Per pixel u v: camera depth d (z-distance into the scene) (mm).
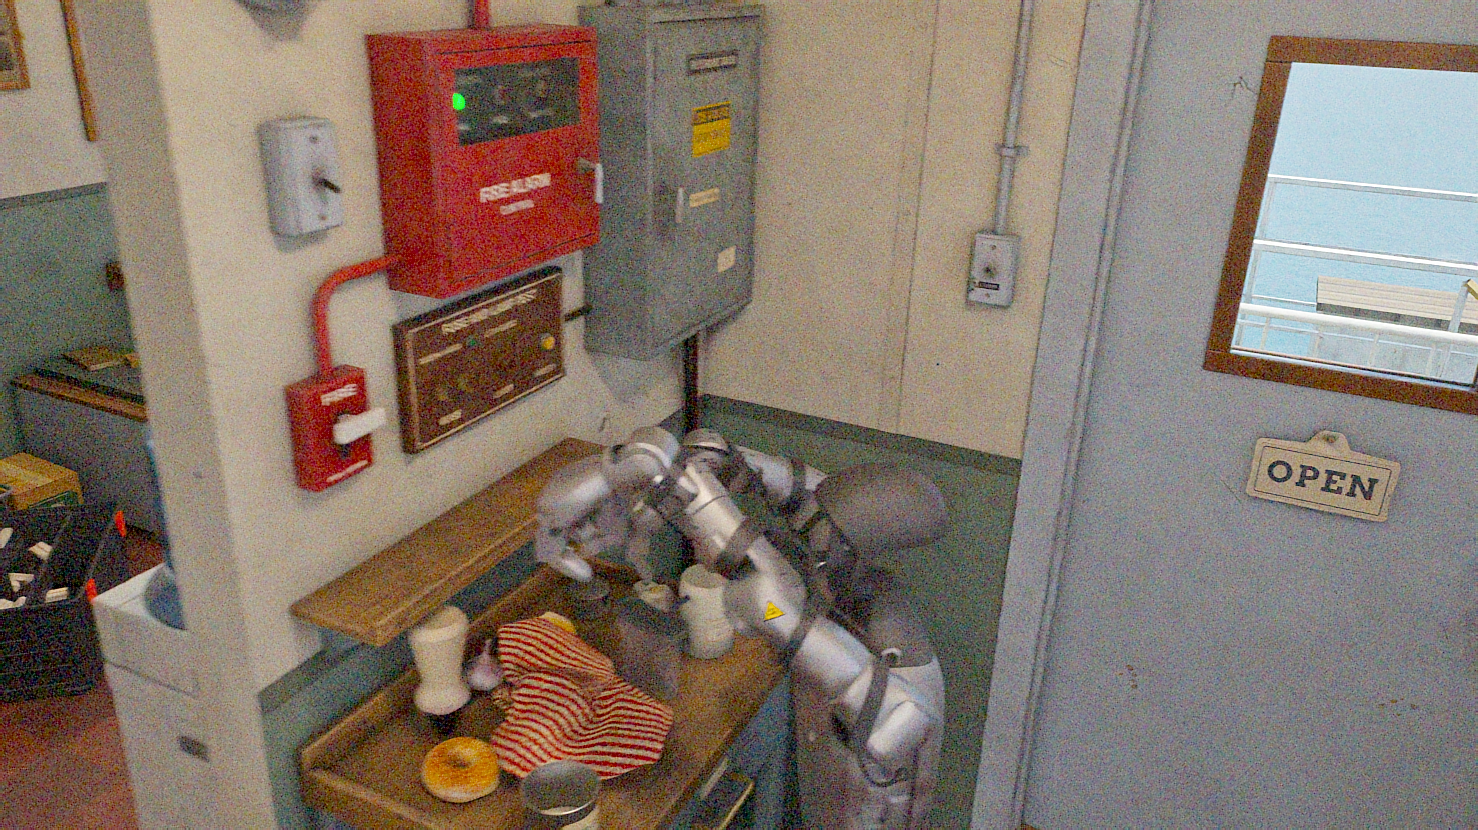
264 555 1246
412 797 1349
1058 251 1794
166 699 1561
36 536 3222
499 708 1511
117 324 4012
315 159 1150
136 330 1157
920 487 1152
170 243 1090
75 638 2825
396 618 1262
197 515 1214
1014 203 1808
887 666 1100
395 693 1478
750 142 1899
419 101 1225
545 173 1437
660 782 1387
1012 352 1891
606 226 1670
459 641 1392
